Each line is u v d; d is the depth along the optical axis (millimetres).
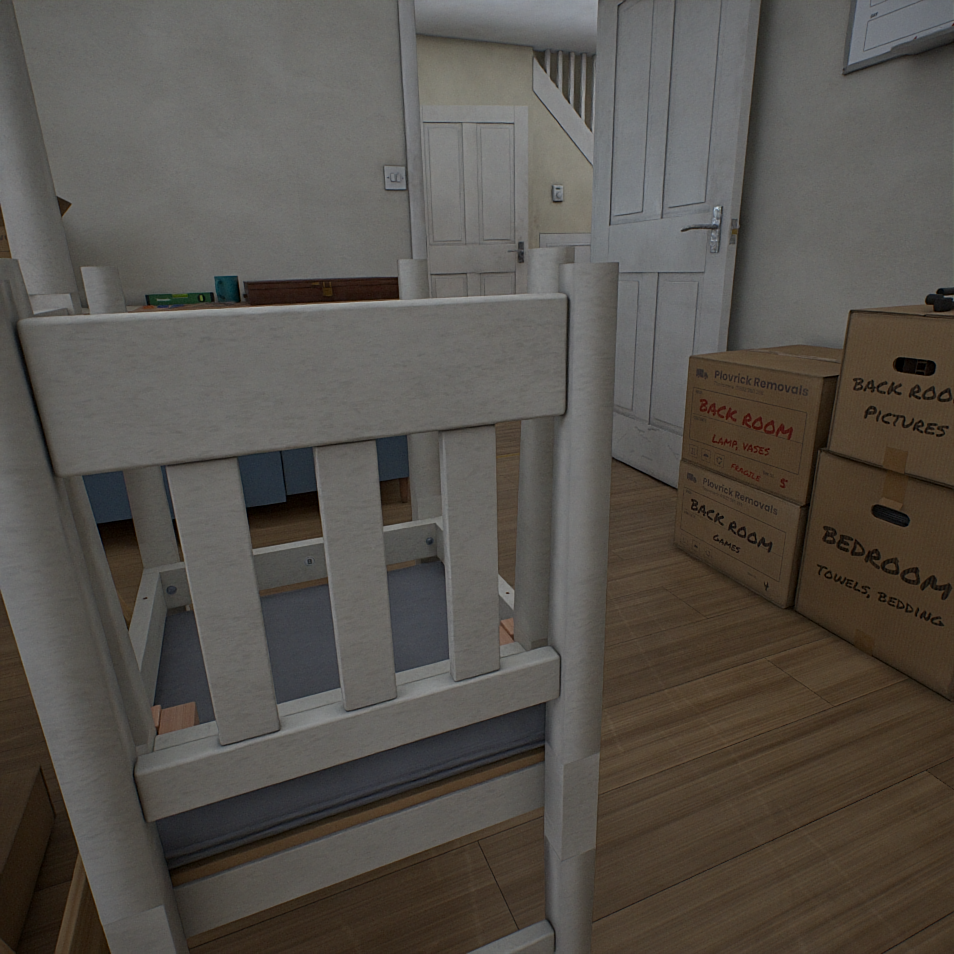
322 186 2407
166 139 2179
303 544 869
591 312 449
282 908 924
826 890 927
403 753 568
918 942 853
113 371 351
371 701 485
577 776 585
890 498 1364
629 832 1031
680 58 2209
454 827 594
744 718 1279
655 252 2484
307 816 528
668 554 2005
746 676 1407
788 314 2093
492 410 446
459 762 572
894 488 1352
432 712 507
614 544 2088
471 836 1032
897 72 1663
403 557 928
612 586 1817
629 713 1303
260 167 2310
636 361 2720
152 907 454
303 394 393
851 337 1379
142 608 714
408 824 571
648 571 1899
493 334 430
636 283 2636
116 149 2134
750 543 1748
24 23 1956
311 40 2256
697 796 1096
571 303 446
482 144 4503
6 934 845
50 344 336
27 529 354
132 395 358
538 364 450
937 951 841
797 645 1514
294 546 863
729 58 1998
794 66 1940
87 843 421
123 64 2076
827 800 1080
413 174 2503
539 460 547
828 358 1716
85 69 2043
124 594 1855
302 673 685
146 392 360
